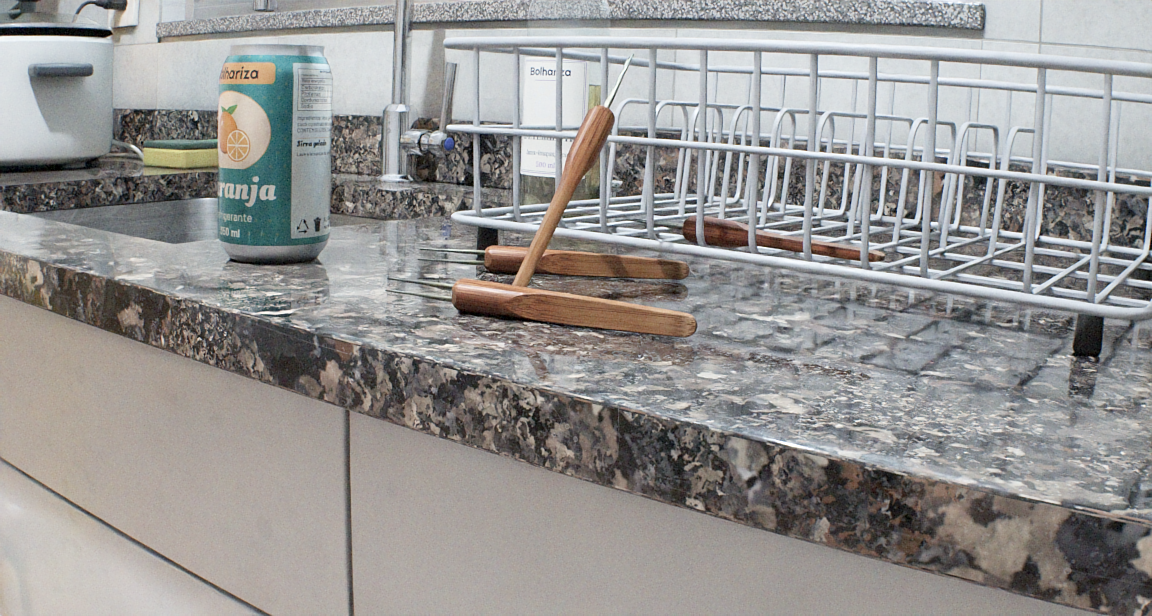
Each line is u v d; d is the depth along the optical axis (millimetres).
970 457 301
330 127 598
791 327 478
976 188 837
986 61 440
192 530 570
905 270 541
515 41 588
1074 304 436
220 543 555
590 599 408
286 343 441
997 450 308
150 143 1292
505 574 432
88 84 1215
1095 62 411
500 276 577
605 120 522
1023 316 531
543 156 816
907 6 865
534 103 815
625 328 449
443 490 446
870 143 481
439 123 1100
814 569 349
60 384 645
